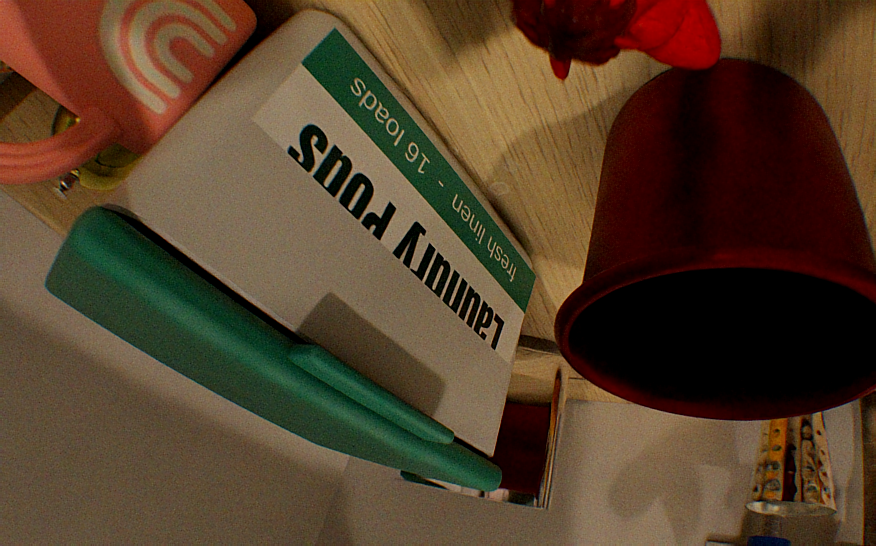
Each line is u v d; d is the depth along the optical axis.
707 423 0.312
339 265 0.127
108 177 0.191
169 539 0.300
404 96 0.159
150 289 0.085
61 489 0.239
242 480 0.362
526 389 0.275
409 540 0.379
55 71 0.099
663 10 0.073
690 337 0.143
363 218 0.136
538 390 0.274
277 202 0.113
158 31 0.104
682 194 0.088
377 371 0.134
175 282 0.088
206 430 0.338
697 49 0.081
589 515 0.319
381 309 0.138
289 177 0.116
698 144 0.093
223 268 0.099
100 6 0.092
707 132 0.093
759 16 0.095
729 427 0.301
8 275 0.222
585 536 0.310
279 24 0.150
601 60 0.064
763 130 0.087
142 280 0.083
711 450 0.299
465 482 0.166
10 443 0.216
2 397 0.215
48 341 0.243
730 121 0.092
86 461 0.256
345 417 0.123
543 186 0.182
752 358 0.128
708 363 0.136
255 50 0.121
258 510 0.372
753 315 0.135
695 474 0.295
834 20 0.086
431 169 0.160
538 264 0.230
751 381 0.124
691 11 0.077
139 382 0.295
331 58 0.128
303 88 0.120
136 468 0.286
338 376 0.106
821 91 0.103
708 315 0.145
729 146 0.088
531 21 0.062
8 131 0.207
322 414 0.127
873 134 0.104
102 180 0.191
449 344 0.162
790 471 0.167
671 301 0.151
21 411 0.224
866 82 0.094
